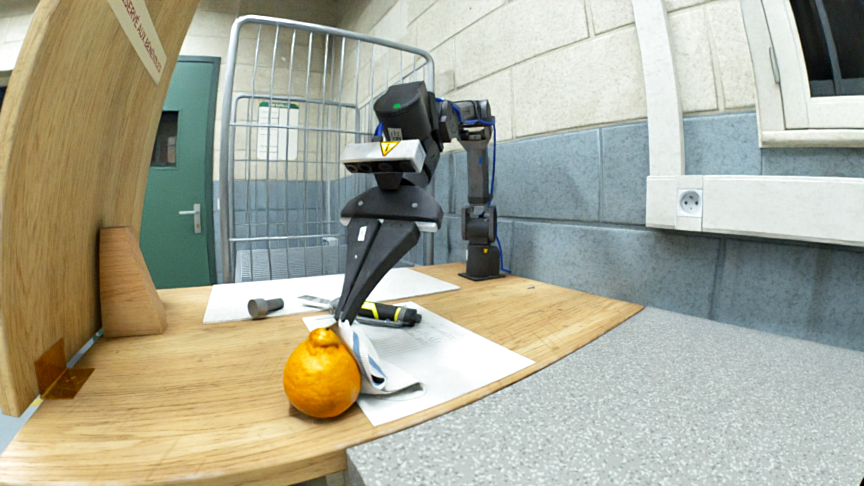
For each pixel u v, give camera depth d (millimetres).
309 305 552
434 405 272
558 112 678
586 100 610
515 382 314
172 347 340
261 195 2075
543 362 347
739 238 370
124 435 170
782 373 211
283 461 190
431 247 1056
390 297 616
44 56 137
